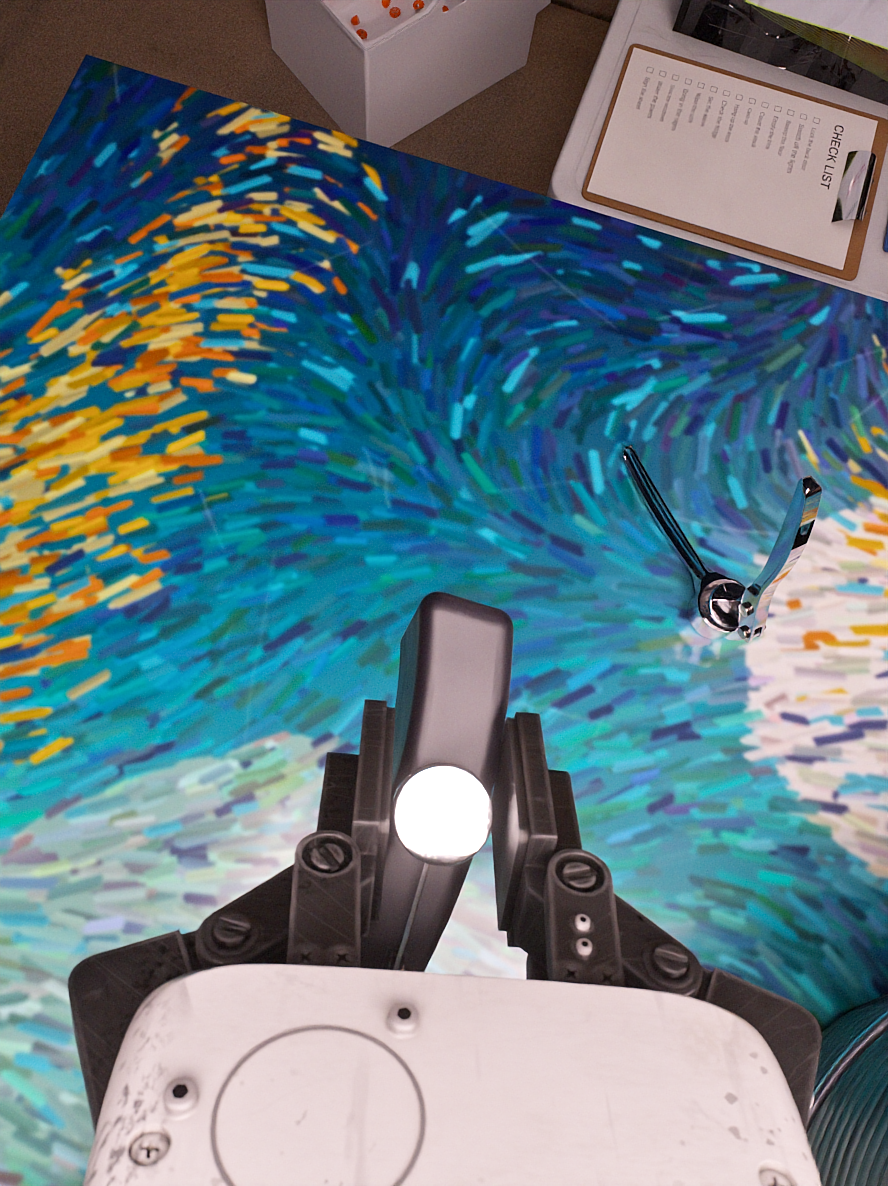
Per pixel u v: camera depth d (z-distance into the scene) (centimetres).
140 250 74.5
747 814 65.7
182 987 14.9
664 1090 14.1
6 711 64.9
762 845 65.2
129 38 187.8
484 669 22.6
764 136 114.7
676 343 74.8
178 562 68.2
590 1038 14.7
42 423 70.4
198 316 73.3
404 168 77.7
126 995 16.2
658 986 17.2
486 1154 12.8
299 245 75.3
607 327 74.9
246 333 73.1
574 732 66.5
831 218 112.2
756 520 71.3
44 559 67.8
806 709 67.8
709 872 64.6
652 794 65.7
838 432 73.5
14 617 66.6
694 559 68.2
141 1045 14.0
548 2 178.8
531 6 176.6
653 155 113.2
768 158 114.0
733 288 76.3
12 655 65.9
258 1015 14.5
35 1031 60.0
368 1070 13.8
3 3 188.4
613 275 76.1
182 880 62.7
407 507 70.2
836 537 71.3
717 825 65.4
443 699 22.4
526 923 19.2
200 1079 13.5
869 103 117.4
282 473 70.4
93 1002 16.1
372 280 74.9
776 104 116.0
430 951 21.9
